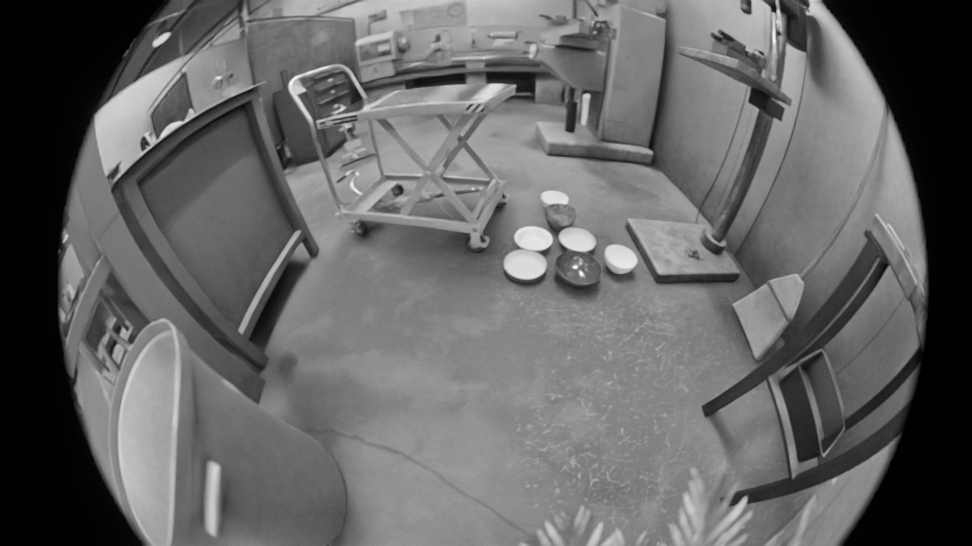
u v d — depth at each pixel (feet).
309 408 2.312
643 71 4.481
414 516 1.703
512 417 2.348
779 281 2.173
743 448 1.741
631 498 1.715
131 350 0.569
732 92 2.748
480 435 2.238
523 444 2.170
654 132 5.905
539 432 2.239
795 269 2.296
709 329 2.838
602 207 4.647
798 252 2.207
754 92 1.678
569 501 1.783
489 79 12.192
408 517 1.691
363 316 3.139
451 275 3.564
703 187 4.457
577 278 3.460
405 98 2.708
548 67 5.079
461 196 4.915
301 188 5.925
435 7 8.470
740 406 2.083
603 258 3.734
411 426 2.282
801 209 2.021
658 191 5.223
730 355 2.547
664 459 1.909
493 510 1.767
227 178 1.975
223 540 0.358
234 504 0.564
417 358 2.772
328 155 7.293
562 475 1.953
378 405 2.407
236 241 2.287
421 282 3.494
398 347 2.859
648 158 6.050
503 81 12.291
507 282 3.462
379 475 1.937
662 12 3.261
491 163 5.927
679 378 2.460
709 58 1.493
